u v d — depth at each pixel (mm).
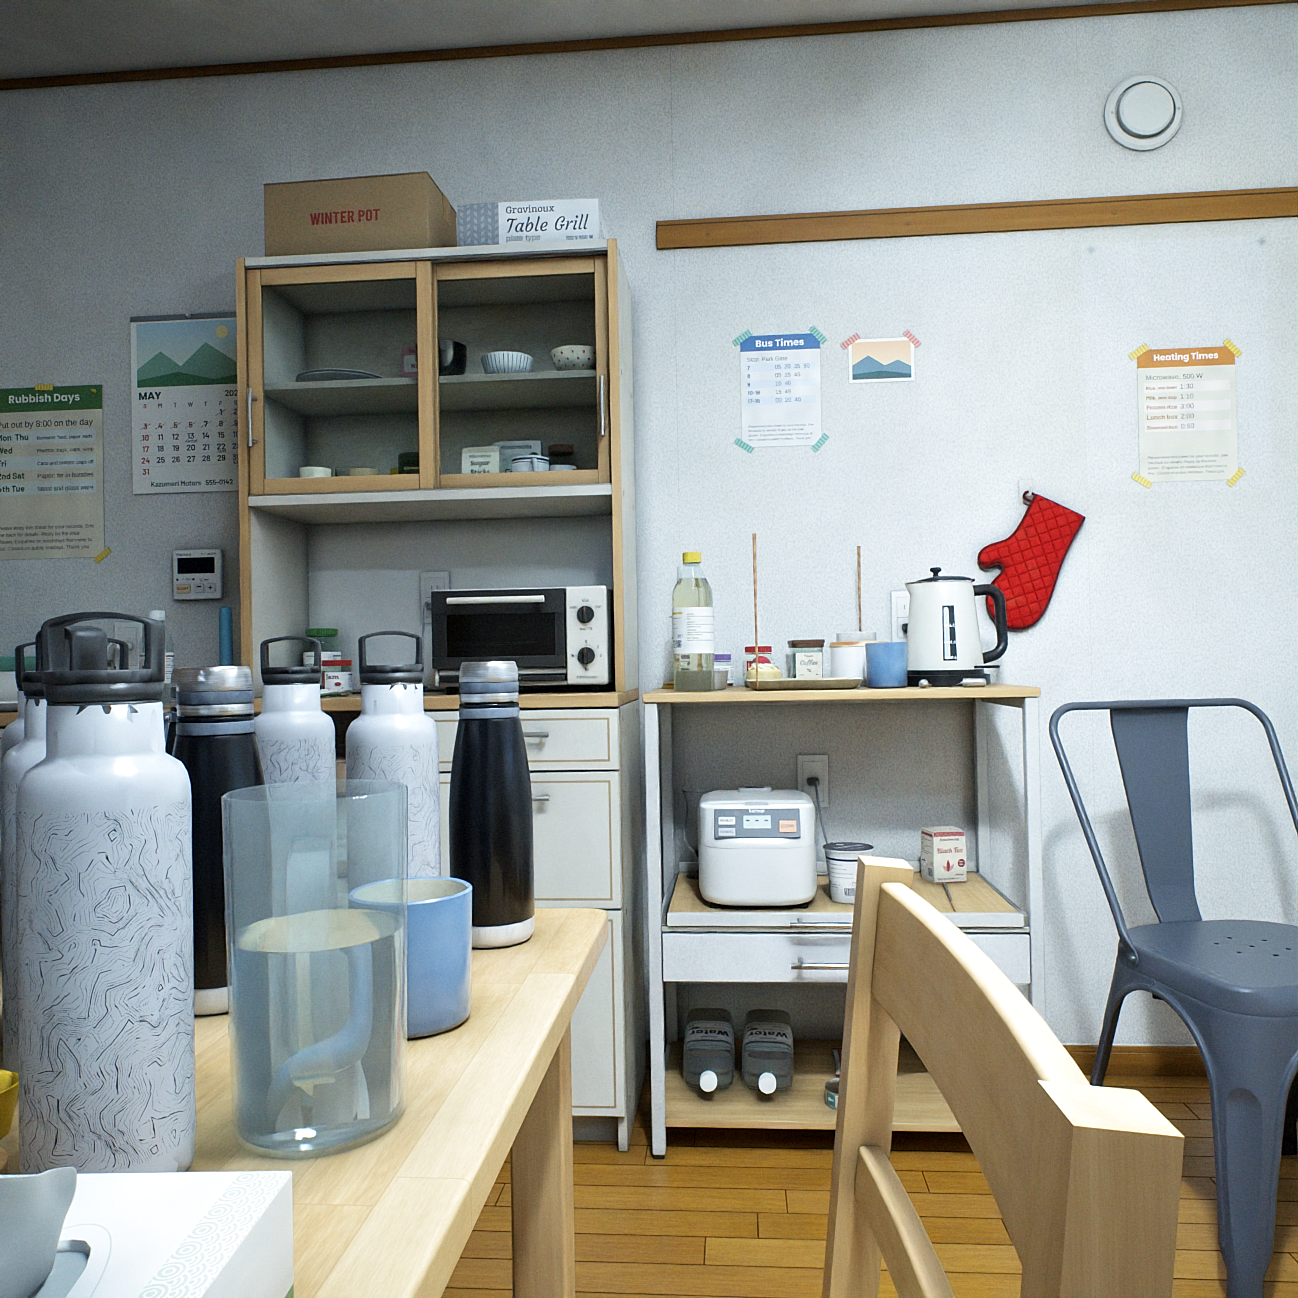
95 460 2456
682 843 2334
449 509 2198
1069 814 2265
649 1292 1503
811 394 2318
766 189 2333
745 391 2331
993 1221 1675
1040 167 2283
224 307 2435
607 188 2362
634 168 2358
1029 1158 369
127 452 2451
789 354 2323
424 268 2083
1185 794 1906
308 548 2394
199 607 2433
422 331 2082
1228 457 2243
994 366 2288
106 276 2460
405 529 2375
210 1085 583
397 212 2104
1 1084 523
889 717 2299
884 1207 606
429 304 2081
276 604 2223
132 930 451
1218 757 2241
